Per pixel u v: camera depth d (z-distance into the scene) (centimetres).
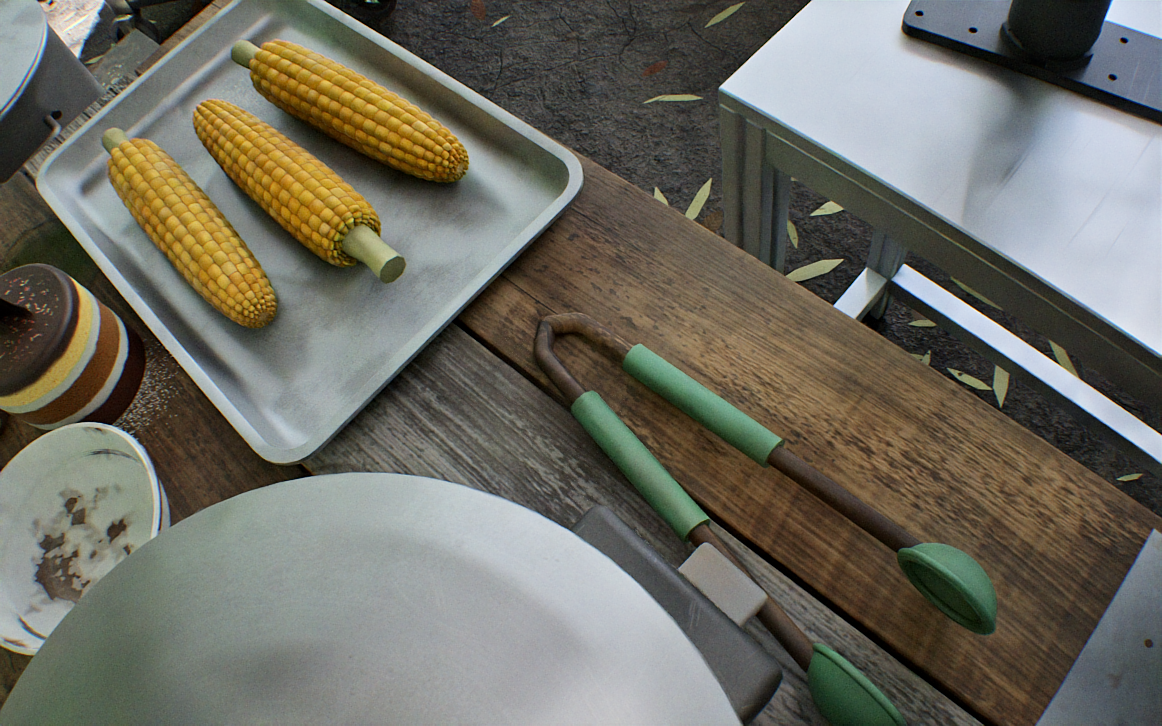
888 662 36.6
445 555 23.6
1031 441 39.7
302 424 46.7
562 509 42.4
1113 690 34.0
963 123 53.1
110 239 55.2
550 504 42.6
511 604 22.6
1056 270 47.5
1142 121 51.0
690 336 45.4
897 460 40.6
